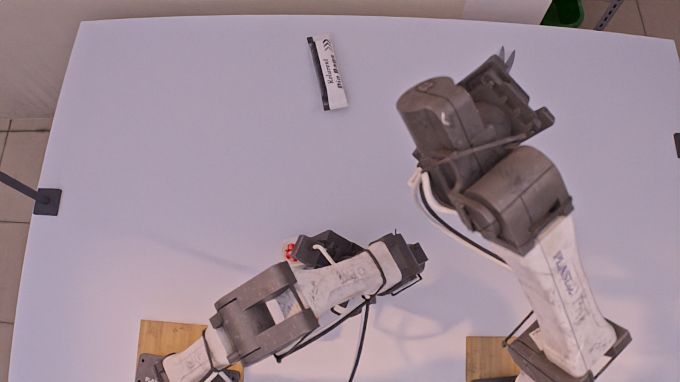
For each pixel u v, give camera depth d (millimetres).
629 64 1097
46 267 982
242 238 993
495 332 925
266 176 1031
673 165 1017
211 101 1088
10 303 1728
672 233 971
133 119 1080
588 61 1100
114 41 1148
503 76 503
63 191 1033
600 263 958
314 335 694
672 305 925
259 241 990
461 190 436
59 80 1659
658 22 2044
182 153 1052
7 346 1677
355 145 1047
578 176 1015
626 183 1008
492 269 962
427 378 903
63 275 976
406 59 1108
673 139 1036
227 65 1115
